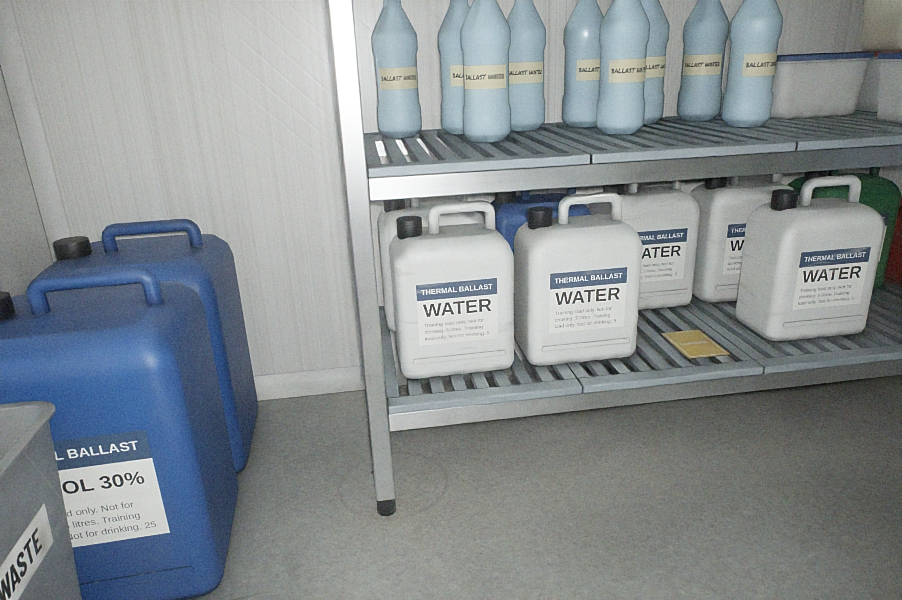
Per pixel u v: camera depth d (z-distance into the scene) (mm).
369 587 924
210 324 1076
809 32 1378
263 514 1081
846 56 1182
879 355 1098
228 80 1246
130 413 798
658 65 1186
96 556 857
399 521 1052
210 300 1067
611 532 1010
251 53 1235
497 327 1058
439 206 1033
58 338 782
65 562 727
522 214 1212
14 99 1186
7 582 607
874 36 1255
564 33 1178
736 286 1326
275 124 1286
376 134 1249
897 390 1382
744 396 1382
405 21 1111
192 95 1246
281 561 978
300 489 1140
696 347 1147
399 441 1271
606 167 915
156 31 1199
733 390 1081
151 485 836
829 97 1214
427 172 879
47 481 691
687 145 946
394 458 1218
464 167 884
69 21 1174
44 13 1164
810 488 1091
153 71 1221
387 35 1101
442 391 1036
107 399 786
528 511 1063
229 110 1264
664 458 1186
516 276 1134
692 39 1195
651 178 931
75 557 851
